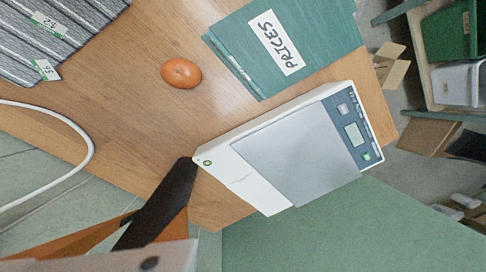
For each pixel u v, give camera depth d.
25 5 0.161
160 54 0.204
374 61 1.160
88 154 0.225
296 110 0.207
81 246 0.087
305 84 0.258
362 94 0.286
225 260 0.335
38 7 0.164
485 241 0.191
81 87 0.202
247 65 0.216
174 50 0.205
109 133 0.232
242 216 0.361
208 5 0.192
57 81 0.195
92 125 0.223
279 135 0.206
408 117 1.490
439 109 1.259
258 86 0.231
